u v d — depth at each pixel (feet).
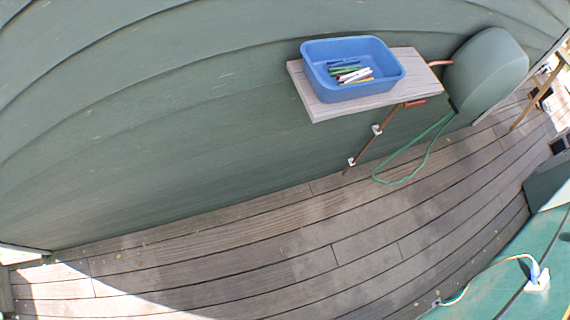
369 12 1.157
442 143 4.928
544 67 6.018
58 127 1.106
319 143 2.949
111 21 0.723
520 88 6.153
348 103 1.300
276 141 2.511
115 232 3.843
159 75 1.186
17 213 1.688
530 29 1.366
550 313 1.055
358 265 4.010
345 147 3.412
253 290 3.854
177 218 4.153
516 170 4.721
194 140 1.971
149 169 2.112
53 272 3.601
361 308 3.713
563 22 1.077
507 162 4.807
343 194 4.484
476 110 1.850
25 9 0.397
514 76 1.259
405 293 3.772
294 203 4.497
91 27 0.690
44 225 2.342
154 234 4.144
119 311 3.511
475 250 3.987
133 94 1.220
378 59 1.361
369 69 1.392
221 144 2.173
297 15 1.094
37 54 0.609
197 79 1.330
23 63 0.585
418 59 1.482
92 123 1.248
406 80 1.390
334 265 4.020
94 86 1.000
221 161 2.515
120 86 1.096
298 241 4.175
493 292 2.689
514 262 3.002
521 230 4.020
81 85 0.944
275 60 1.398
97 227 3.213
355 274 3.951
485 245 4.008
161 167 2.160
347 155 3.822
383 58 1.310
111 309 3.503
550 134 5.401
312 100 1.300
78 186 1.856
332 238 4.194
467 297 3.225
